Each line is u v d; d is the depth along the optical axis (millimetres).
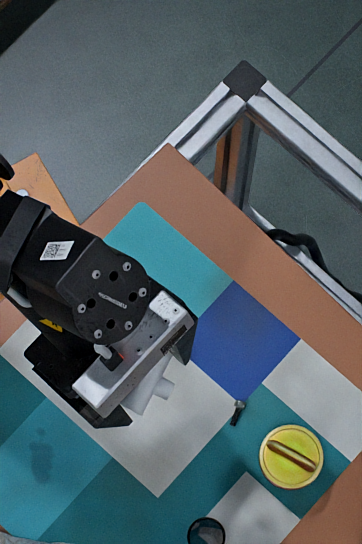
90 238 986
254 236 1362
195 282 1349
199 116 1398
